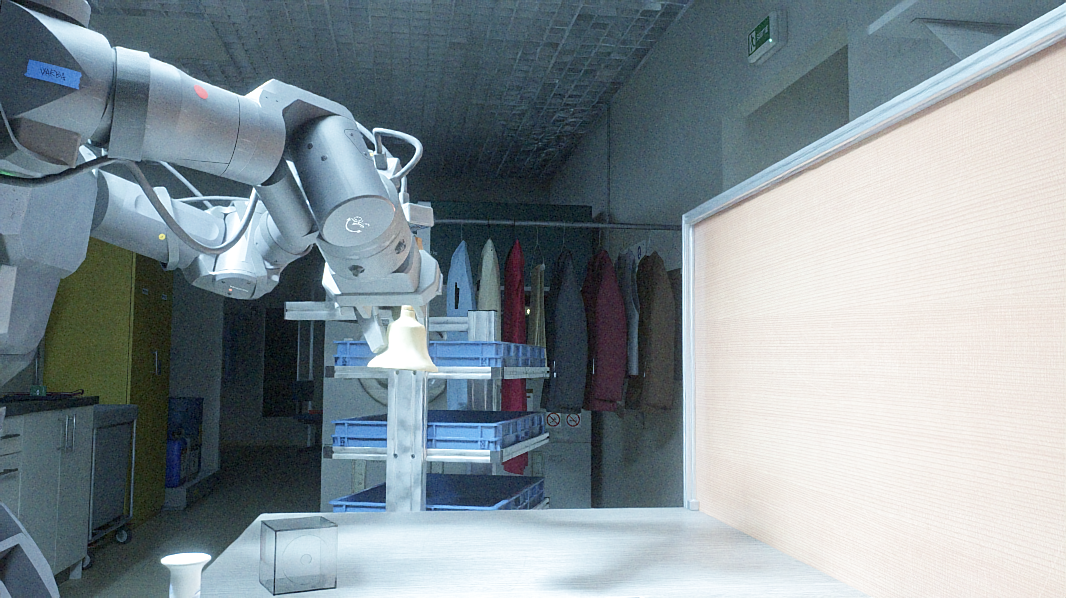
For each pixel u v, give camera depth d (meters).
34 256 0.948
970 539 0.899
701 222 1.756
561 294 3.981
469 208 5.882
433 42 4.934
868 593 1.095
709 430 1.687
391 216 0.783
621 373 3.990
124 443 5.228
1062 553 0.772
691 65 4.291
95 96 0.606
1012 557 0.836
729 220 1.600
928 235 0.982
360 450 2.073
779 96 3.996
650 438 4.873
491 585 1.130
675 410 4.439
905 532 1.016
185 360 7.781
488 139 6.977
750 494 1.479
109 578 4.426
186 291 7.826
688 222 1.780
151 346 5.989
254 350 11.873
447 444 2.056
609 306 4.007
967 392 0.908
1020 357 0.830
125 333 5.558
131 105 0.617
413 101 6.004
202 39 4.836
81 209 1.057
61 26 0.599
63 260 1.030
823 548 1.216
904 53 2.455
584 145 6.817
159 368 6.056
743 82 3.625
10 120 0.585
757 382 1.458
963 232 0.919
